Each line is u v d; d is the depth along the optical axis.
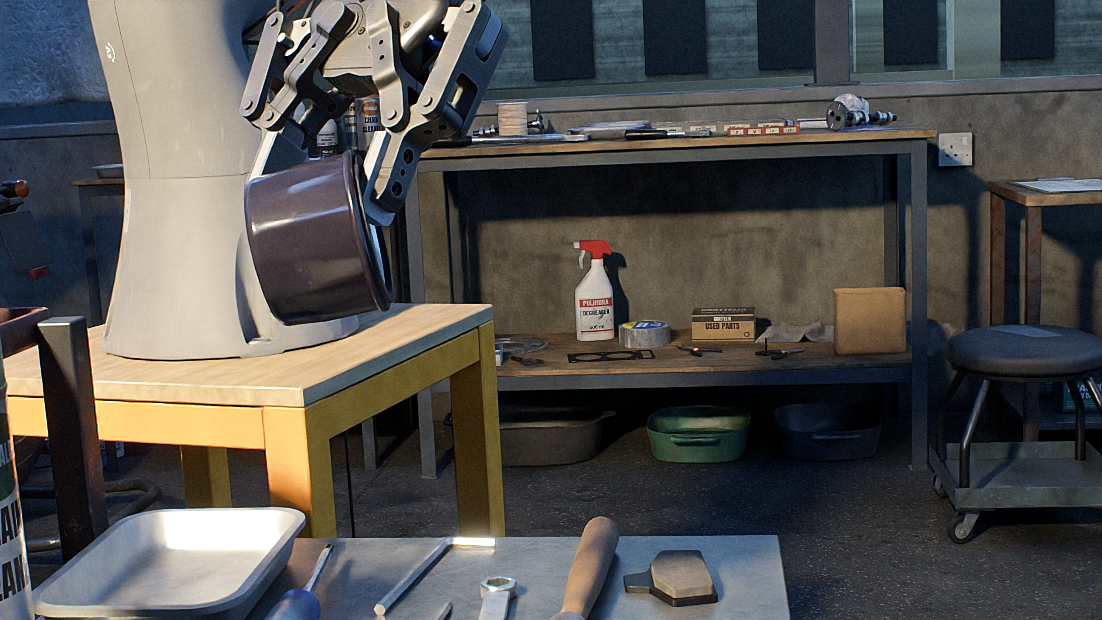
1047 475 2.865
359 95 0.652
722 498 3.099
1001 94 3.602
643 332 3.504
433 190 3.828
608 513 3.033
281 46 0.673
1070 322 3.681
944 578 2.545
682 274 3.785
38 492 3.200
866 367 3.208
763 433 3.639
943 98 3.621
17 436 2.902
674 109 3.710
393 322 1.347
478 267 3.850
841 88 3.644
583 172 3.769
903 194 3.676
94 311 3.489
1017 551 2.664
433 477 3.367
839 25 3.650
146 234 1.220
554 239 3.811
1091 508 2.893
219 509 0.864
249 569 0.825
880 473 3.227
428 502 3.177
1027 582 2.502
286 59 0.677
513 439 3.411
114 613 0.700
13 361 1.237
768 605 0.738
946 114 3.627
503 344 3.657
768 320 3.778
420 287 3.293
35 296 4.025
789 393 3.806
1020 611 2.371
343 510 3.147
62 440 0.858
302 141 0.659
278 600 0.780
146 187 1.218
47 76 3.914
